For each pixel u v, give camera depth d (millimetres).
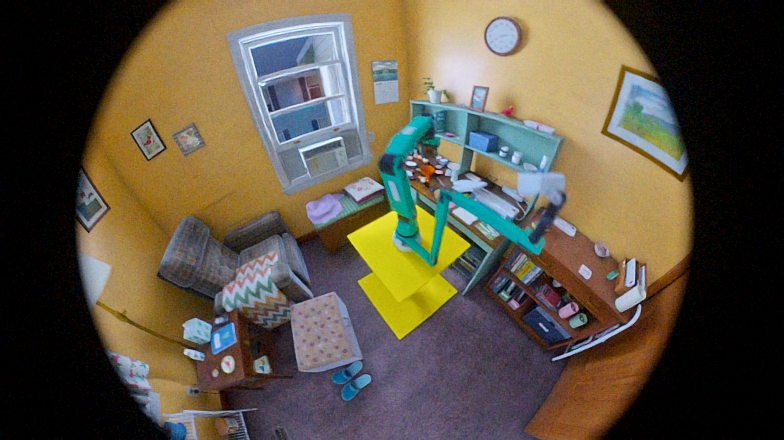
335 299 1095
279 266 1039
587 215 707
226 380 506
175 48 403
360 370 1024
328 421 738
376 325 1279
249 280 938
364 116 1551
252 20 605
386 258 949
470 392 818
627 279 411
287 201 1646
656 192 287
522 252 897
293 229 1866
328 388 921
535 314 930
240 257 1288
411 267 893
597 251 611
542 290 877
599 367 423
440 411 758
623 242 511
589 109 481
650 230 345
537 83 658
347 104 1462
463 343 1091
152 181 742
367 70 1293
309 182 1656
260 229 1405
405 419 746
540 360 838
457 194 496
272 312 1055
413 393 877
